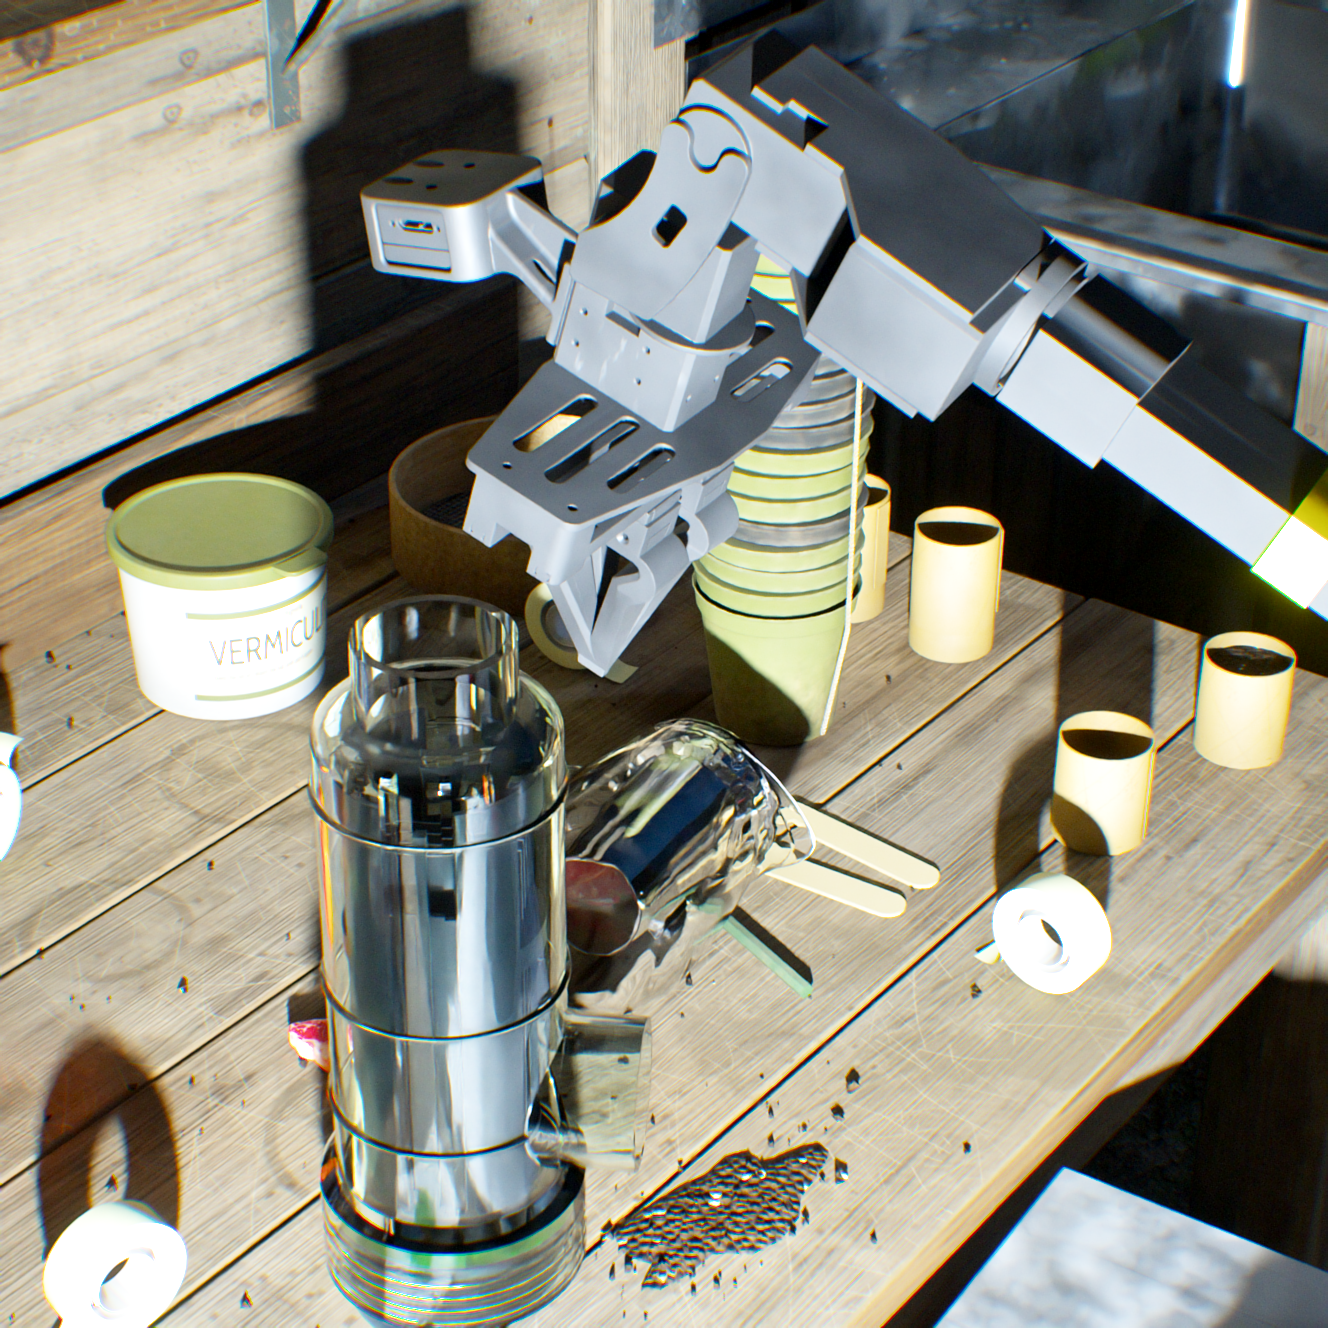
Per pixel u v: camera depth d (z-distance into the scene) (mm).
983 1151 1272
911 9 2349
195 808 1505
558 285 888
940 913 1429
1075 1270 1236
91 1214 1148
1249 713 1528
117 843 1476
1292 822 1502
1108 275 2081
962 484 2787
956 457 2758
